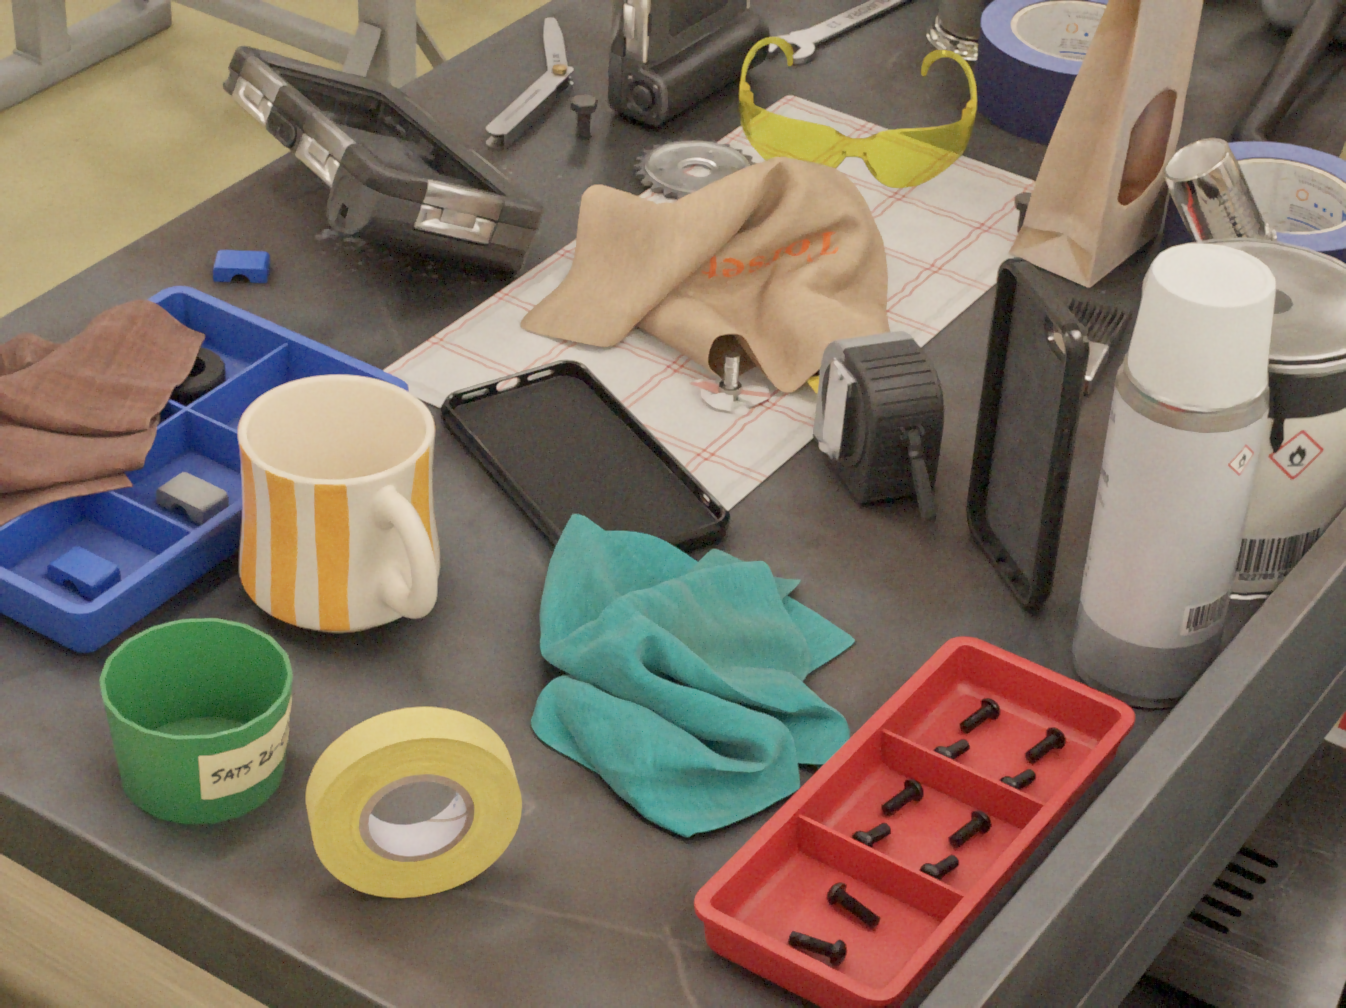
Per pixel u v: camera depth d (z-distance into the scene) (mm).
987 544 1329
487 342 1450
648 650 1191
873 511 1347
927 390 1326
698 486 1336
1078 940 1051
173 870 1125
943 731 1212
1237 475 1168
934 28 1758
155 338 1394
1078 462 1388
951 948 1109
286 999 1108
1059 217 1525
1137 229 1547
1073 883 1026
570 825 1157
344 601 1227
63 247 3239
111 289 1477
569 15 1765
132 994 1209
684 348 1429
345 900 1115
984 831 1158
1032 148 1651
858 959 1098
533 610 1272
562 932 1106
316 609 1229
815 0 1798
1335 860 2146
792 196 1455
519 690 1226
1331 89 1731
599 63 1713
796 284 1446
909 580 1304
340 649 1243
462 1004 1073
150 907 1134
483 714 1212
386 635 1253
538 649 1250
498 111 1657
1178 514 1173
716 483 1358
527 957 1094
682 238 1444
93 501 1297
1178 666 1221
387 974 1084
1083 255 1519
